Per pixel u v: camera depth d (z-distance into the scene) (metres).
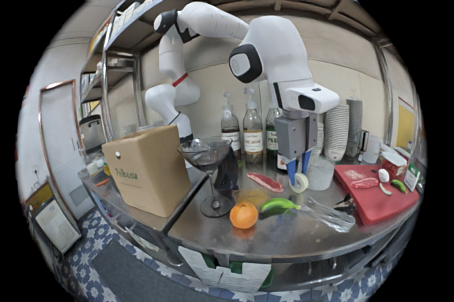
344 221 0.155
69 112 0.813
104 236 0.809
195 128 0.691
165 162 0.292
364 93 0.304
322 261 0.390
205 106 0.626
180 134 0.517
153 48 0.556
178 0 0.214
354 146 0.361
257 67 0.181
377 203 0.128
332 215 0.197
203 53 0.515
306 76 0.142
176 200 0.322
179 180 0.347
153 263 0.672
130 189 0.282
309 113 0.190
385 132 0.292
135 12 0.214
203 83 0.579
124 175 0.265
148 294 0.393
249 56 0.173
